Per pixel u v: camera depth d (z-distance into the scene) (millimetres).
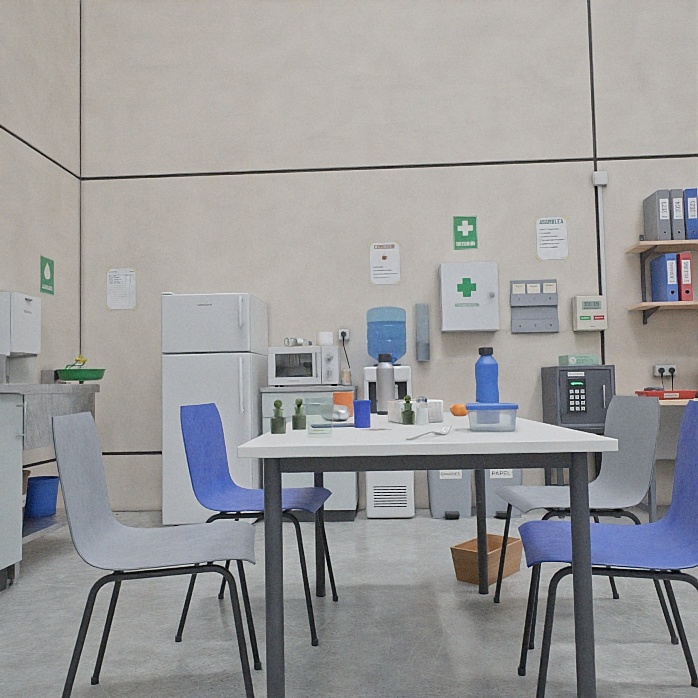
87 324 4638
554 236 4489
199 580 2891
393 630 2257
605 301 4340
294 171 4625
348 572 2967
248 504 2333
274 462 1399
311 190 4600
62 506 4334
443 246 4529
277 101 4646
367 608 2485
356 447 1351
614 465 2435
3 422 2720
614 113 4511
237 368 3917
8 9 3842
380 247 4551
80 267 4699
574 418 4061
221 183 4638
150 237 4646
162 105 4690
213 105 4670
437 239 4534
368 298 4539
